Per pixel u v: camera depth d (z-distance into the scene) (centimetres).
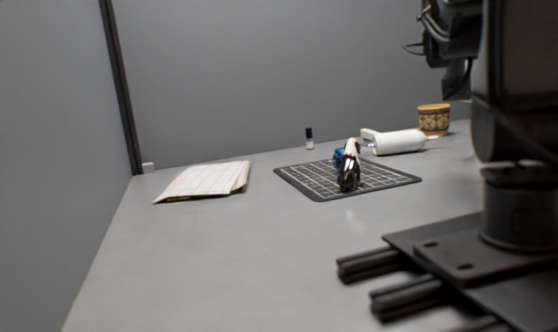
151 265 47.3
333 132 121.4
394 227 50.0
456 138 102.8
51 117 43.2
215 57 107.5
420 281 33.2
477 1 42.1
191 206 69.9
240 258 46.4
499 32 28.5
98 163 63.8
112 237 58.7
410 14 121.7
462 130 113.6
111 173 73.9
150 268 46.5
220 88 109.4
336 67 117.9
